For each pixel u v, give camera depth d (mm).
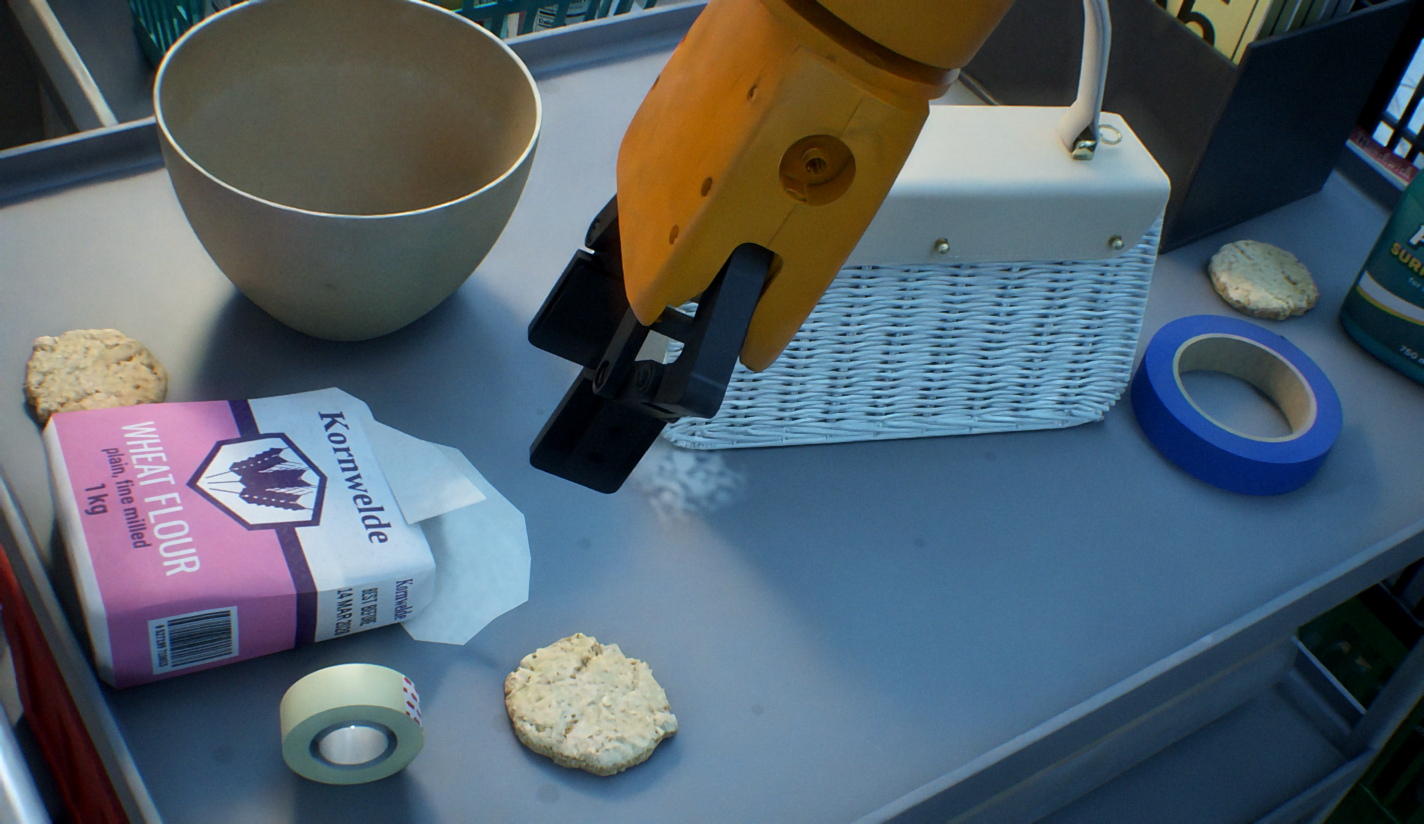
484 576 760
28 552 710
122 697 695
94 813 969
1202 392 951
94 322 839
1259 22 943
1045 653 800
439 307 890
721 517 823
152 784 671
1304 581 863
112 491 695
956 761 748
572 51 1062
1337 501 909
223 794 673
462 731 714
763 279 489
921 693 771
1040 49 1065
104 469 703
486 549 763
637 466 837
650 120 534
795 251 482
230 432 741
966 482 869
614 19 1065
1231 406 947
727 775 723
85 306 845
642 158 528
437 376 855
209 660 703
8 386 800
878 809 699
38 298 843
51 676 909
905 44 457
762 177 468
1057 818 1167
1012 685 783
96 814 963
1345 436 947
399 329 873
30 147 887
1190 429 890
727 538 815
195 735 690
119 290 857
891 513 845
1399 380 992
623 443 537
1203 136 982
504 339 882
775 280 488
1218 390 955
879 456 871
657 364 503
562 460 549
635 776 714
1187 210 1013
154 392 802
